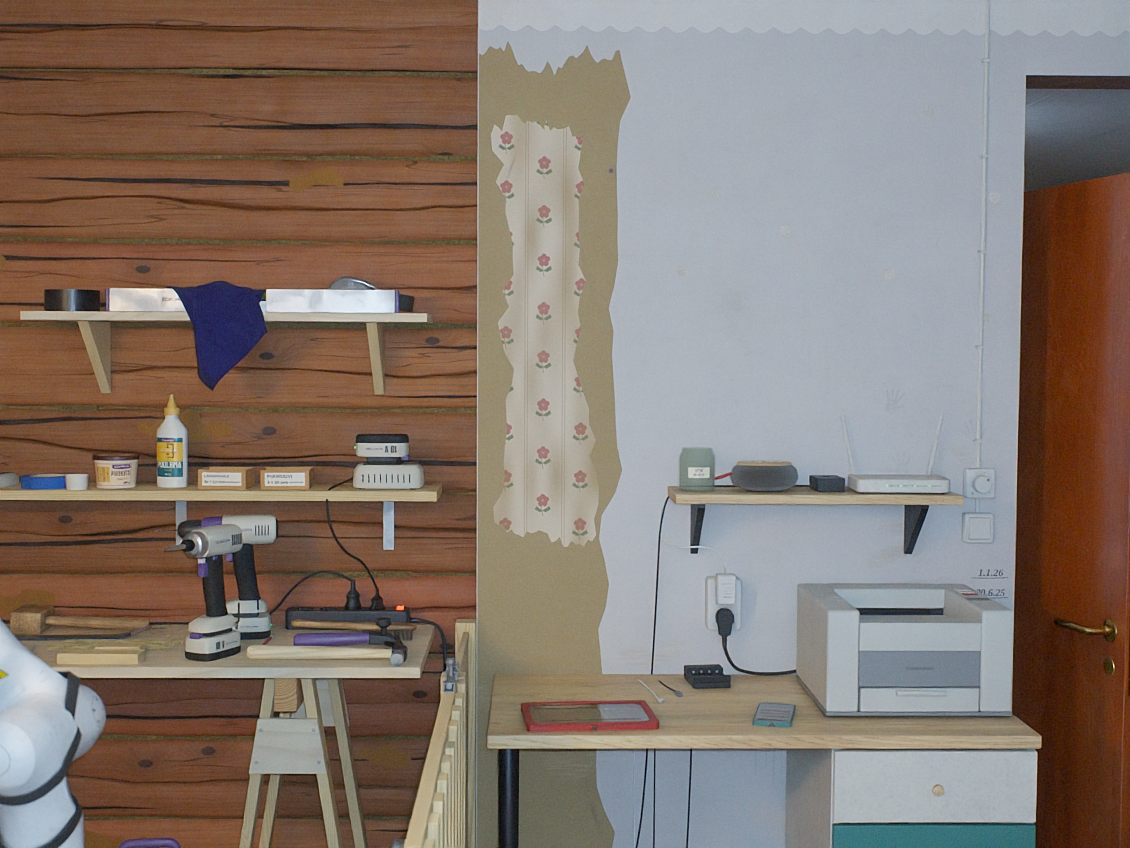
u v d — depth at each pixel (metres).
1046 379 3.389
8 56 3.256
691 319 3.273
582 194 3.252
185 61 3.267
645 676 3.270
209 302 3.089
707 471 3.158
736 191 3.259
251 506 3.321
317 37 3.266
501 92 3.237
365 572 3.345
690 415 3.284
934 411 3.294
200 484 3.165
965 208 3.271
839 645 2.903
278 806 3.360
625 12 3.231
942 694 2.896
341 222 3.288
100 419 3.302
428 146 3.285
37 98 3.260
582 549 3.296
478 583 3.296
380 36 3.268
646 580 3.303
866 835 2.797
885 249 3.272
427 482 3.324
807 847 3.047
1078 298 3.261
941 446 3.299
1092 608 3.217
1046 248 3.385
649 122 3.247
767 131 3.253
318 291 3.121
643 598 3.305
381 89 3.276
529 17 3.228
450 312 3.306
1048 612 3.388
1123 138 6.985
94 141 3.268
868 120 3.256
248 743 3.355
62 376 3.296
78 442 3.305
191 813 3.356
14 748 1.925
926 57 3.251
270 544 3.327
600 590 3.302
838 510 3.303
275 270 3.292
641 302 3.268
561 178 3.249
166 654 2.994
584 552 3.296
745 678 3.255
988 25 3.239
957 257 3.276
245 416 3.313
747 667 3.318
